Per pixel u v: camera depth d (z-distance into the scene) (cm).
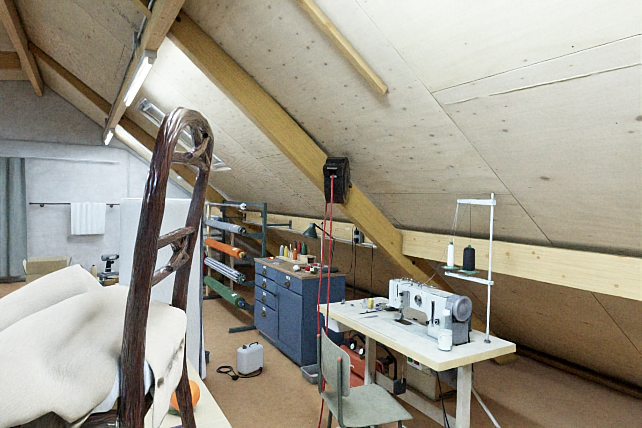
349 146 266.2
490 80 155.1
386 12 155.4
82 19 343.2
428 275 343.1
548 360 398.4
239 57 248.3
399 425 211.4
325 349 218.1
